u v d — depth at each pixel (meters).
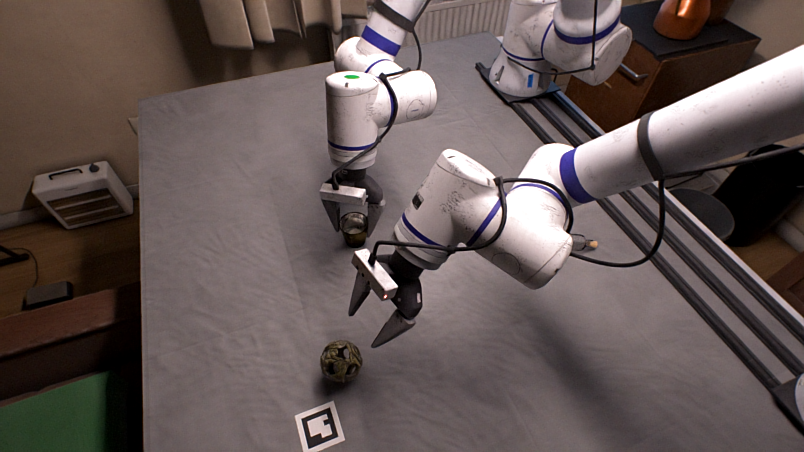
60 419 1.044
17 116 1.724
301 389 0.819
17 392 1.210
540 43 1.205
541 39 1.196
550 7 1.169
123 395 1.159
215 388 0.820
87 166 1.939
